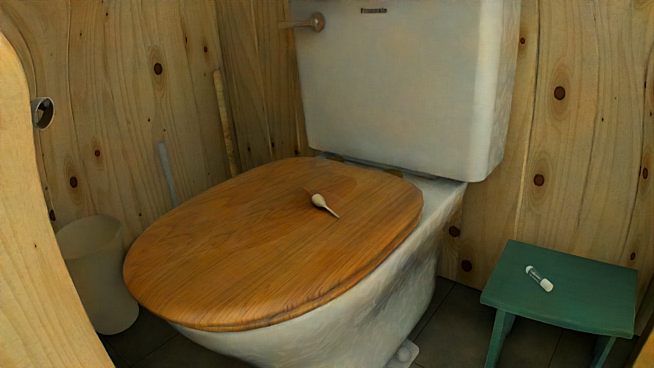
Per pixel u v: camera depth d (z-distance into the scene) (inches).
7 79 10.17
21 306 11.73
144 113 46.21
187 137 51.64
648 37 23.36
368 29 29.91
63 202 39.89
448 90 28.11
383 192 26.85
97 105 41.23
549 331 36.09
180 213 25.84
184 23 47.56
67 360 13.51
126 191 46.45
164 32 45.72
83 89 39.25
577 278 29.82
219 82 47.19
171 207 51.96
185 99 50.20
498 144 31.04
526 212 36.27
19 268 11.49
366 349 30.12
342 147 36.17
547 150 33.10
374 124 33.05
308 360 24.10
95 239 41.08
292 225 23.65
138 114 45.62
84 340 14.58
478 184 38.12
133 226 48.11
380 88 31.34
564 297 28.12
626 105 27.04
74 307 14.16
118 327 38.40
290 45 45.51
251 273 19.78
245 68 51.40
